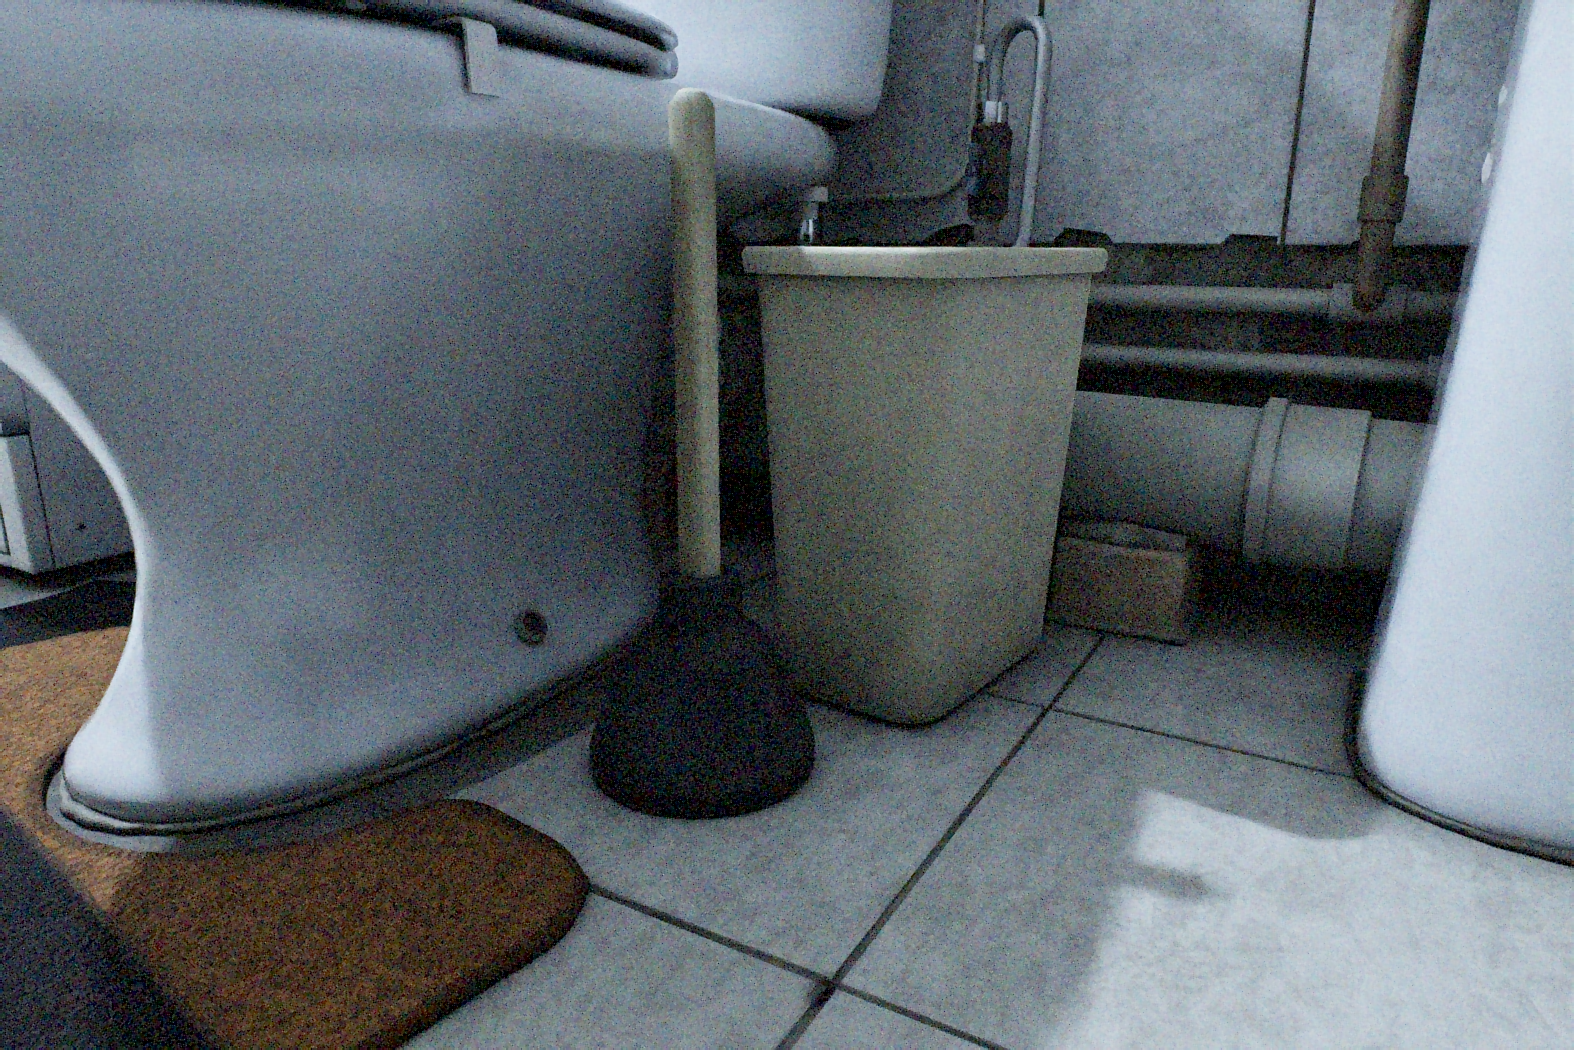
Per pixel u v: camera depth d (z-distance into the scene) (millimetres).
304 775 549
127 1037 375
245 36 402
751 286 1032
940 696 642
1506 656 517
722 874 495
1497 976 429
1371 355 804
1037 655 761
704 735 541
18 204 410
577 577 732
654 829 533
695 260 518
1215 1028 400
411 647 607
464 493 627
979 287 568
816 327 601
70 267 430
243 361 481
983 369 593
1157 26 820
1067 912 468
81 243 423
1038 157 792
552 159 532
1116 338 894
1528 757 514
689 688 544
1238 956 440
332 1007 399
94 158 402
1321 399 829
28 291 440
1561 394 493
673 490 1015
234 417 501
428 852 501
